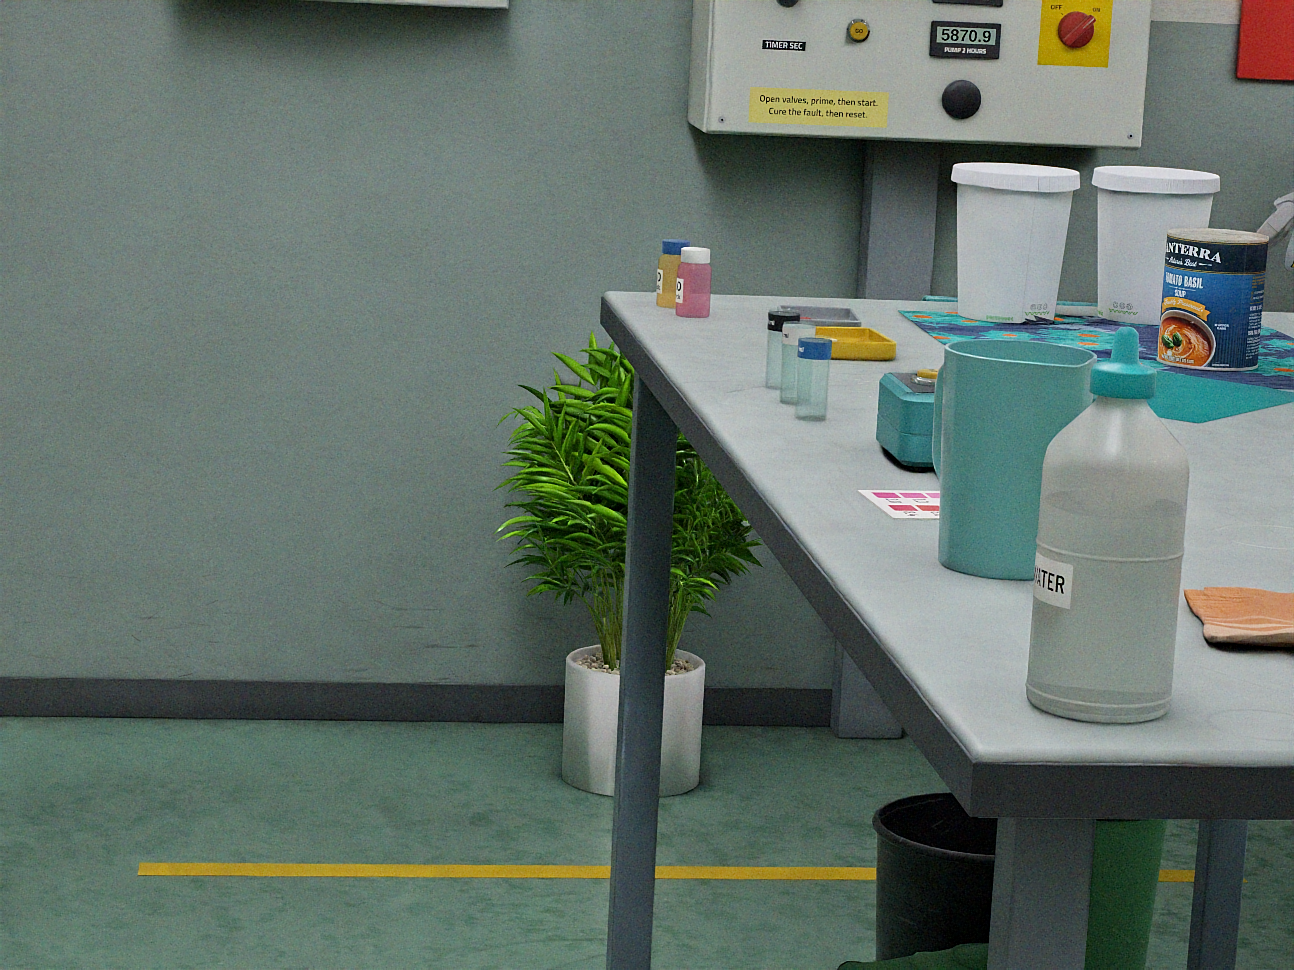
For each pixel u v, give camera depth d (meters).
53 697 4.663
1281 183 4.751
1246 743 1.500
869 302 3.028
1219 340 2.678
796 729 4.805
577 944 3.792
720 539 4.491
